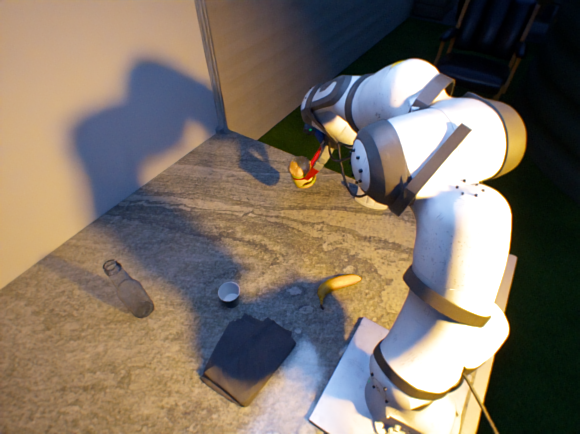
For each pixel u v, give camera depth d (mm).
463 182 380
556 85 2462
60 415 777
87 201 1131
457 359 452
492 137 382
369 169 392
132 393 812
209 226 1171
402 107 440
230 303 935
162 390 817
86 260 1072
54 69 885
